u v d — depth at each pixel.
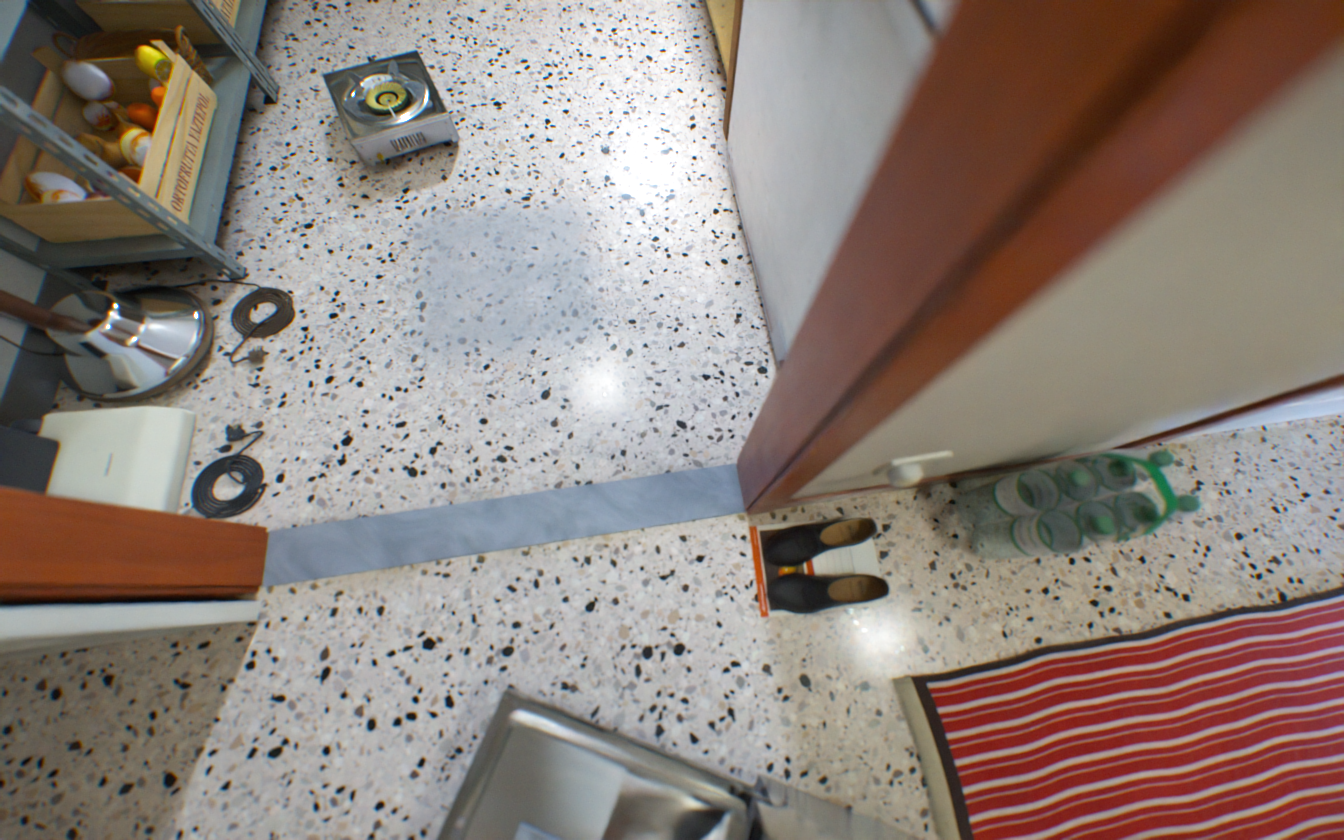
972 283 0.263
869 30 0.574
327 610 0.982
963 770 0.930
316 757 0.895
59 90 1.161
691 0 1.727
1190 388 0.645
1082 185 0.198
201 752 0.889
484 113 1.485
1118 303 0.346
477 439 1.123
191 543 0.858
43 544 0.656
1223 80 0.160
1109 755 0.953
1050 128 0.198
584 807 0.773
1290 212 0.268
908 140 0.294
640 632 0.996
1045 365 0.453
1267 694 1.007
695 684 0.967
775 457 0.741
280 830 0.855
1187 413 0.823
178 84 1.172
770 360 1.233
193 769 0.880
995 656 1.013
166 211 1.054
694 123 1.514
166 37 1.244
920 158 0.285
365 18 1.610
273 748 0.897
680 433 1.152
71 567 0.682
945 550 1.085
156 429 1.037
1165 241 0.276
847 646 1.006
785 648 0.999
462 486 1.083
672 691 0.961
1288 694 1.009
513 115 1.488
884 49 0.550
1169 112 0.169
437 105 1.340
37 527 0.652
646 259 1.324
